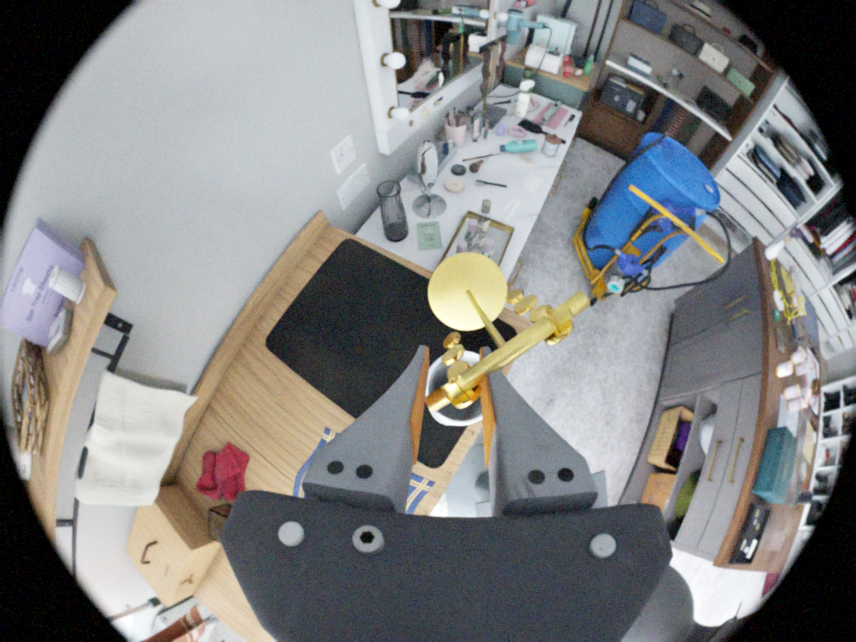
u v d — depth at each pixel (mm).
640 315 1612
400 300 686
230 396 614
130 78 152
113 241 270
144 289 366
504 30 1009
